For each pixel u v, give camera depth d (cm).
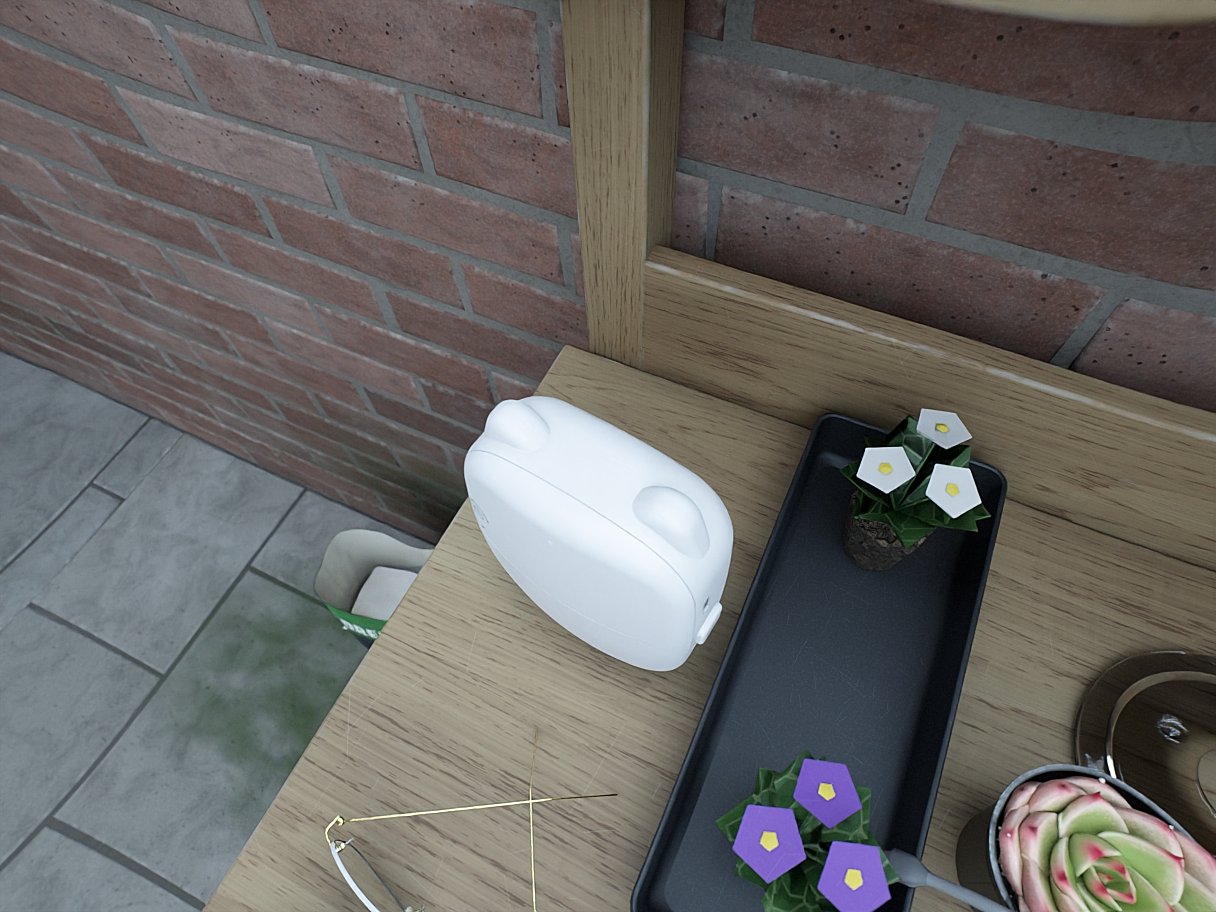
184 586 136.6
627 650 35.7
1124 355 41.6
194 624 132.7
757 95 39.0
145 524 143.6
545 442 30.3
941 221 40.3
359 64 49.6
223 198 71.5
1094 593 41.9
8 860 115.6
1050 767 31.3
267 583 136.5
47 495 147.6
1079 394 37.0
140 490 147.6
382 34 46.7
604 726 39.1
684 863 35.4
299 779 38.2
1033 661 40.1
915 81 35.1
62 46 63.7
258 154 63.2
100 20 58.7
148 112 65.3
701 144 42.9
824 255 45.2
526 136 48.3
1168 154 33.2
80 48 62.7
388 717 39.7
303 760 38.7
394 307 74.0
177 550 140.4
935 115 35.9
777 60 37.3
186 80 59.8
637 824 36.6
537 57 43.3
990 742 38.1
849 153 39.3
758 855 27.1
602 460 29.6
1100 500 42.0
